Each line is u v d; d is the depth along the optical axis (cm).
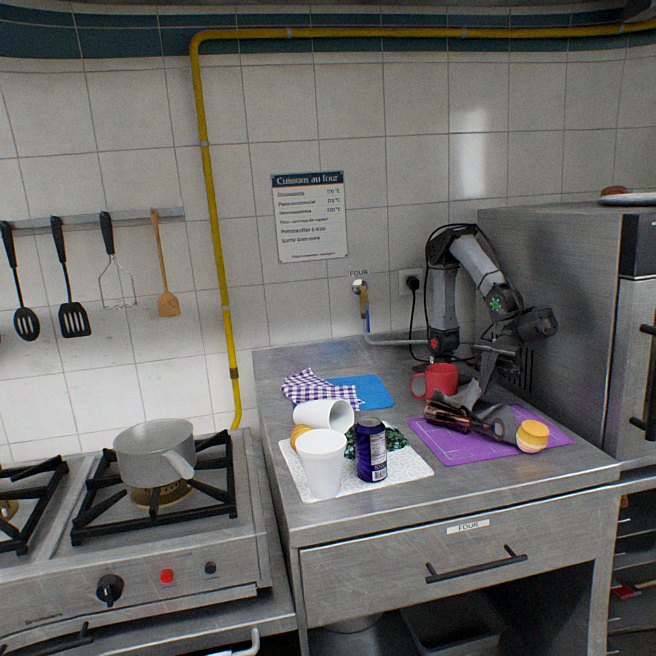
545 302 119.3
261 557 88.7
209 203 134.6
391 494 90.9
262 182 140.2
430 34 135.0
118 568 83.4
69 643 80.4
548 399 122.9
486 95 147.0
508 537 93.8
